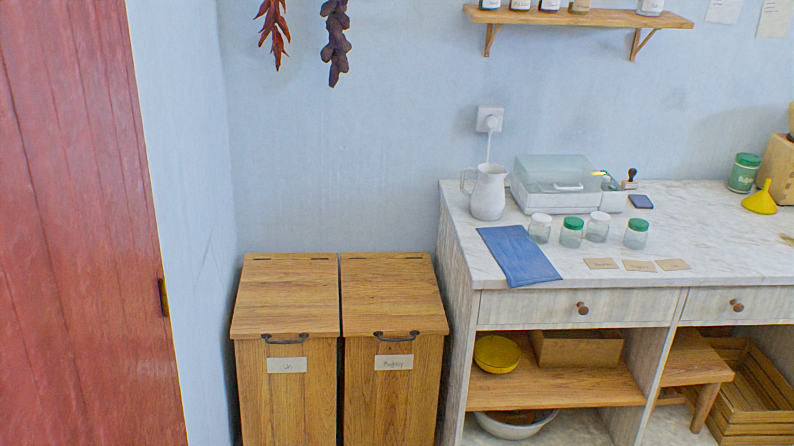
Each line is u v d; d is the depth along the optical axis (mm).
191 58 1594
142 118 1171
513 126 2247
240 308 2063
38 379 740
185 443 1508
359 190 2309
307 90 2120
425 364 2108
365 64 2096
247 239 2358
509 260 1847
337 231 2377
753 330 2626
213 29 1917
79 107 867
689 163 2378
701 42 2166
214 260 1920
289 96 2123
